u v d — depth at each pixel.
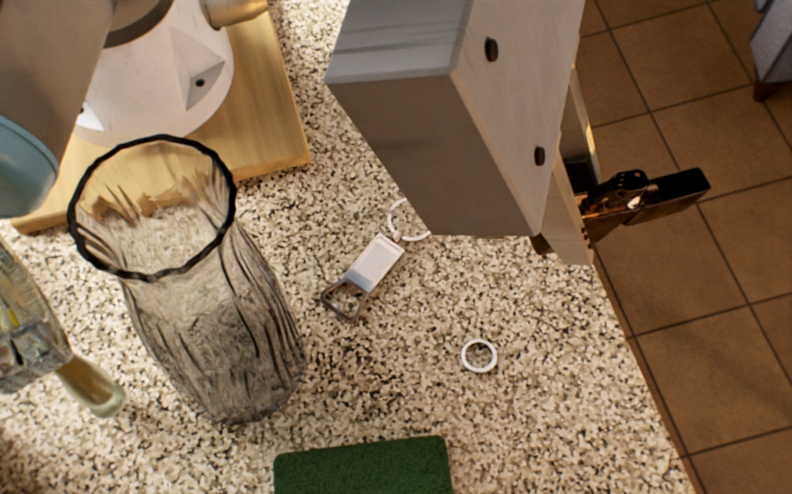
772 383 1.462
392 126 0.252
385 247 0.574
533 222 0.283
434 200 0.284
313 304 0.563
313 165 0.607
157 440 0.530
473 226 0.293
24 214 0.437
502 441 0.524
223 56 0.598
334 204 0.594
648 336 1.500
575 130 0.374
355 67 0.239
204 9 0.579
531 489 0.512
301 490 0.506
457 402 0.534
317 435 0.528
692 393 1.458
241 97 0.613
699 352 1.487
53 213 0.578
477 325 0.554
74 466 0.525
